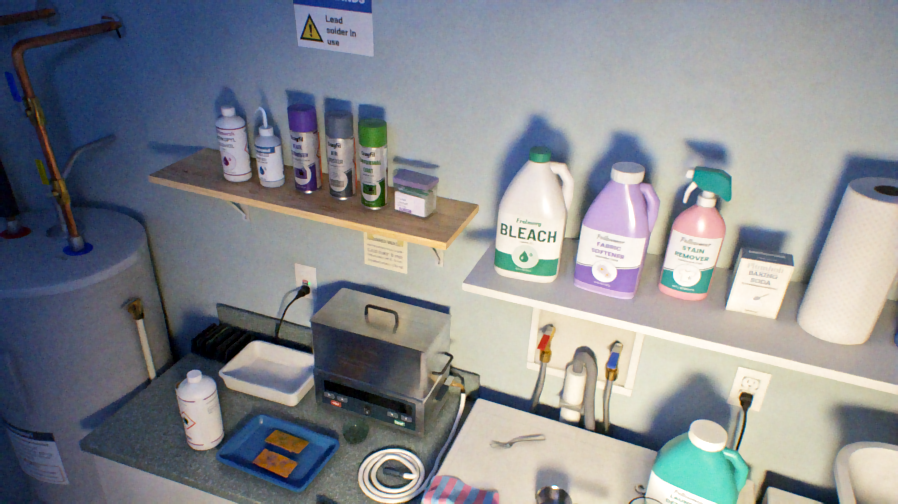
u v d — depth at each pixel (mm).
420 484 1709
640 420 1839
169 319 2366
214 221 2066
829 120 1344
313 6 1615
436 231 1570
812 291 1327
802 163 1395
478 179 1668
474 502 1564
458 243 1780
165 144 1989
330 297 2042
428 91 1607
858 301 1273
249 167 1754
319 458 1775
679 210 1525
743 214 1481
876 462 1413
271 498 1672
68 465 2049
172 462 1762
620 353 1708
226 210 2027
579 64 1454
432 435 1861
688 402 1757
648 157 1494
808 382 1614
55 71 2006
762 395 1666
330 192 1701
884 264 1232
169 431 1851
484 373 1963
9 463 2328
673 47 1376
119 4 1816
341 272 1979
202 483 1710
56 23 1908
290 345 2164
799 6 1277
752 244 1505
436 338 1740
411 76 1606
